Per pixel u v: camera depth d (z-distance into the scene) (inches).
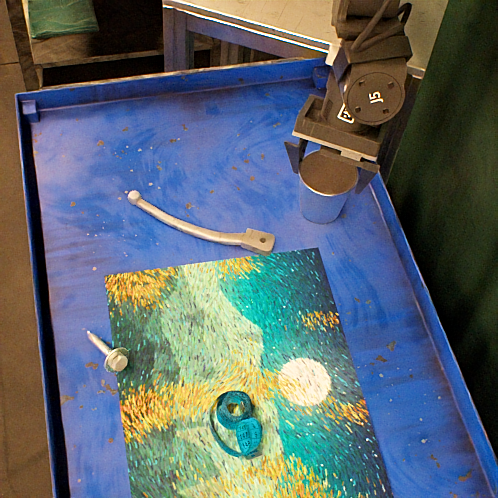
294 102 44.30
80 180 40.61
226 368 35.01
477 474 32.99
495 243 58.83
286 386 34.66
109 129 42.60
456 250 64.64
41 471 64.08
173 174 41.09
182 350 35.40
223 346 35.59
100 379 34.60
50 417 32.98
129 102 43.76
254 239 38.37
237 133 42.84
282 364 35.23
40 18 82.01
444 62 62.41
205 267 37.87
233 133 42.83
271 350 35.59
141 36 81.85
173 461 32.59
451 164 63.11
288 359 35.38
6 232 76.75
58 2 83.50
